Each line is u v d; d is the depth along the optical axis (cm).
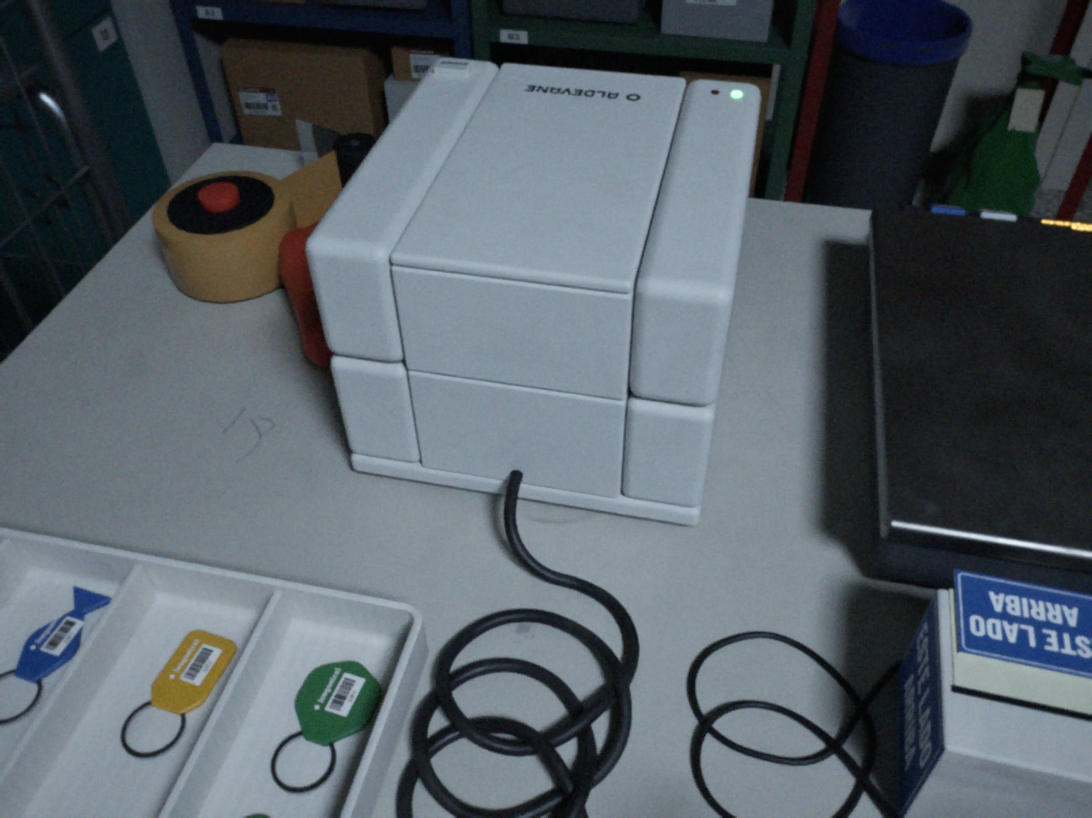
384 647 46.0
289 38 226.3
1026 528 43.9
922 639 41.1
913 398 50.3
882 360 52.6
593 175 46.9
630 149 48.7
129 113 210.8
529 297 42.2
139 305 66.7
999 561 45.0
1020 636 38.2
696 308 40.5
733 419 57.6
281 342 63.5
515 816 39.8
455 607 48.1
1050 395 50.3
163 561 46.2
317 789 40.9
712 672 45.2
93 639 43.6
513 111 52.0
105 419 58.4
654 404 45.5
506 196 45.7
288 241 64.7
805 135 200.3
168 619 47.4
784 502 52.8
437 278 42.6
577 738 42.9
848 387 59.4
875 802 40.6
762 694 44.4
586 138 49.7
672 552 50.4
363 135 72.7
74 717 43.0
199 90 226.3
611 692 43.3
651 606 48.0
